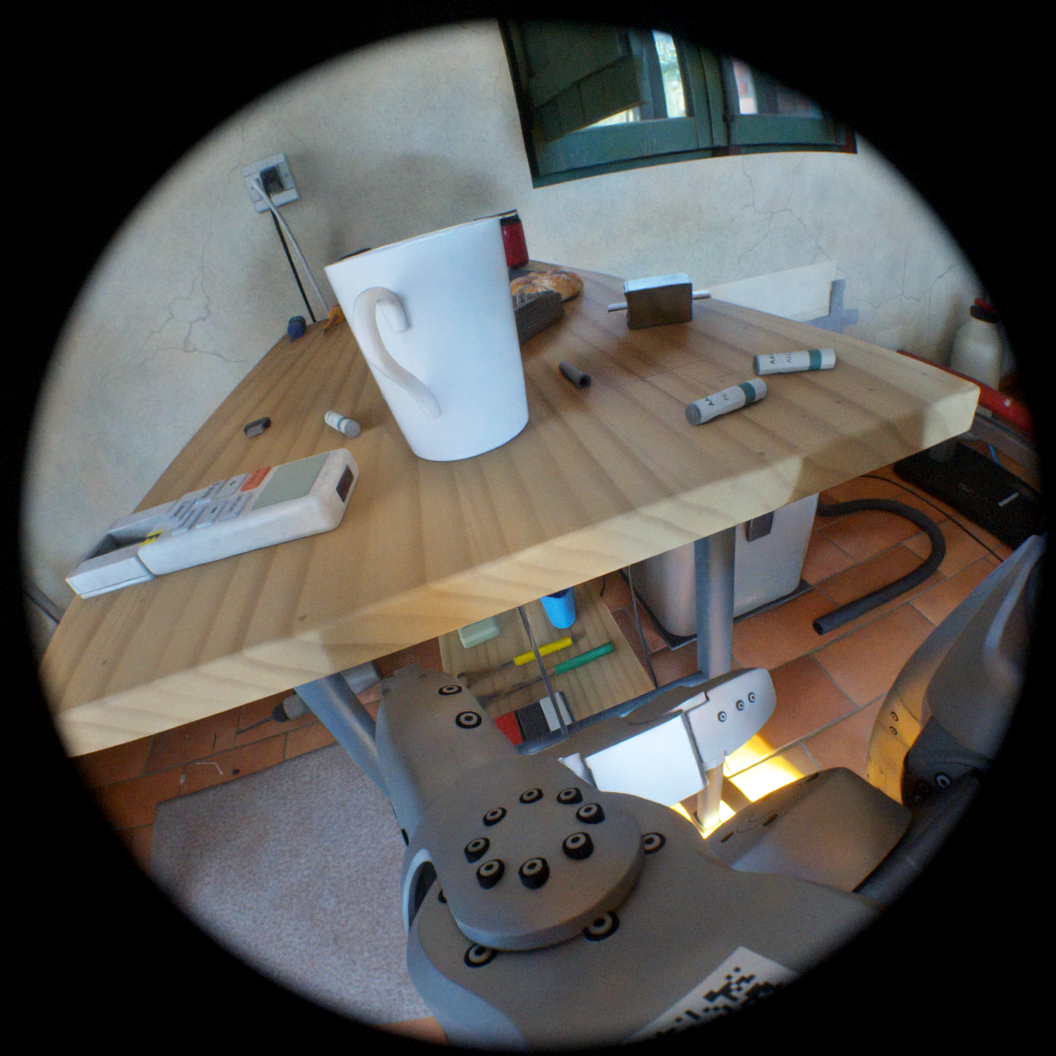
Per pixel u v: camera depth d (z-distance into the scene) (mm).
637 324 345
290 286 805
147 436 865
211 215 694
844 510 1220
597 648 780
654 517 173
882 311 1215
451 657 861
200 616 176
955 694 139
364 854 806
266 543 203
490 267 189
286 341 716
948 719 142
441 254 171
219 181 666
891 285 1172
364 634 165
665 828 76
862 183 971
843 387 213
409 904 90
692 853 67
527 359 342
